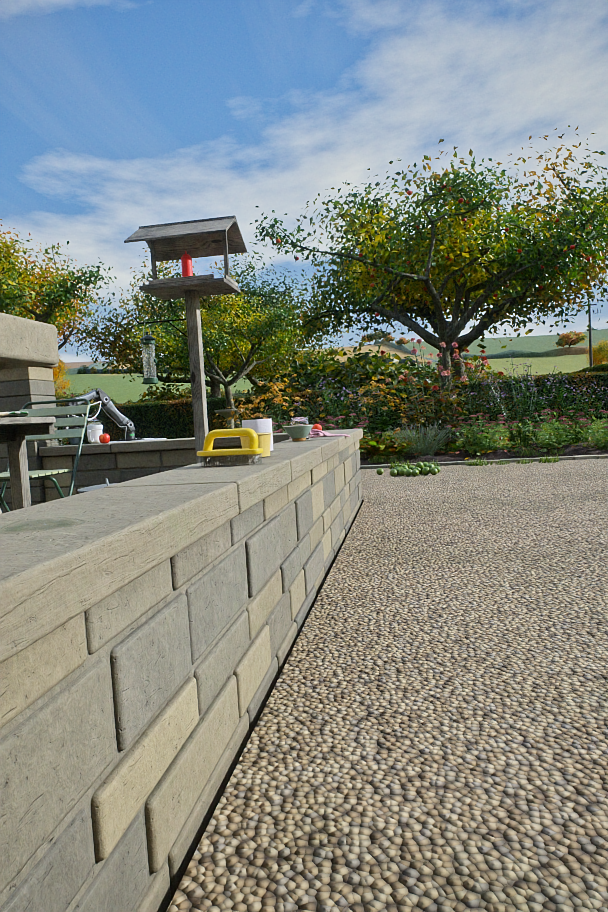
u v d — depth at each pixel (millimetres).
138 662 750
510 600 1870
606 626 1611
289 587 1698
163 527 773
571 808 903
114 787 675
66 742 598
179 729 862
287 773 1034
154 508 827
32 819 541
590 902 732
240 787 1003
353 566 2396
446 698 1266
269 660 1390
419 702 1256
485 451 6618
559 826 866
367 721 1192
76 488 4286
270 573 1442
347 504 3257
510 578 2104
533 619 1695
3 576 487
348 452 3432
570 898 740
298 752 1097
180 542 827
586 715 1165
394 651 1529
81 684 630
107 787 665
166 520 784
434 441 6918
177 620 878
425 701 1259
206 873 817
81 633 627
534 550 2479
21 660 531
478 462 6065
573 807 905
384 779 1001
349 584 2148
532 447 6618
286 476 1549
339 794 969
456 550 2559
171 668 849
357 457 3951
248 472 1285
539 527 2924
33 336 1354
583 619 1672
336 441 2641
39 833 550
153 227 3360
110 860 674
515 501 3735
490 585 2036
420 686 1328
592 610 1738
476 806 920
